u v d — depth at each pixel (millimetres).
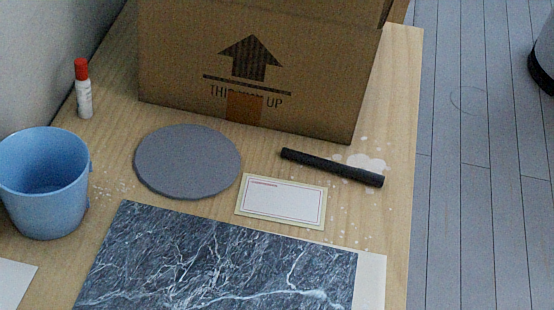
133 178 899
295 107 941
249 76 923
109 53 1078
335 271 814
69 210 790
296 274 807
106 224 844
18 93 848
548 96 2299
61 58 958
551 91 2287
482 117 2205
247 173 916
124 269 797
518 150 2108
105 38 1104
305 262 820
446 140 2120
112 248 817
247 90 940
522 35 2538
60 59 955
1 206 853
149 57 943
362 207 888
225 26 879
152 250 818
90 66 1053
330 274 810
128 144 942
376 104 1032
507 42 2501
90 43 1065
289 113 950
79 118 971
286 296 785
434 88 2293
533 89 2320
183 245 826
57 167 855
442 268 1781
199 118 987
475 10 2636
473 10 2635
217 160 922
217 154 930
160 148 932
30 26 845
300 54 880
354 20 828
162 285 785
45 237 812
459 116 2202
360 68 873
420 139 2116
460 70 2369
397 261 832
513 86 2325
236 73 925
